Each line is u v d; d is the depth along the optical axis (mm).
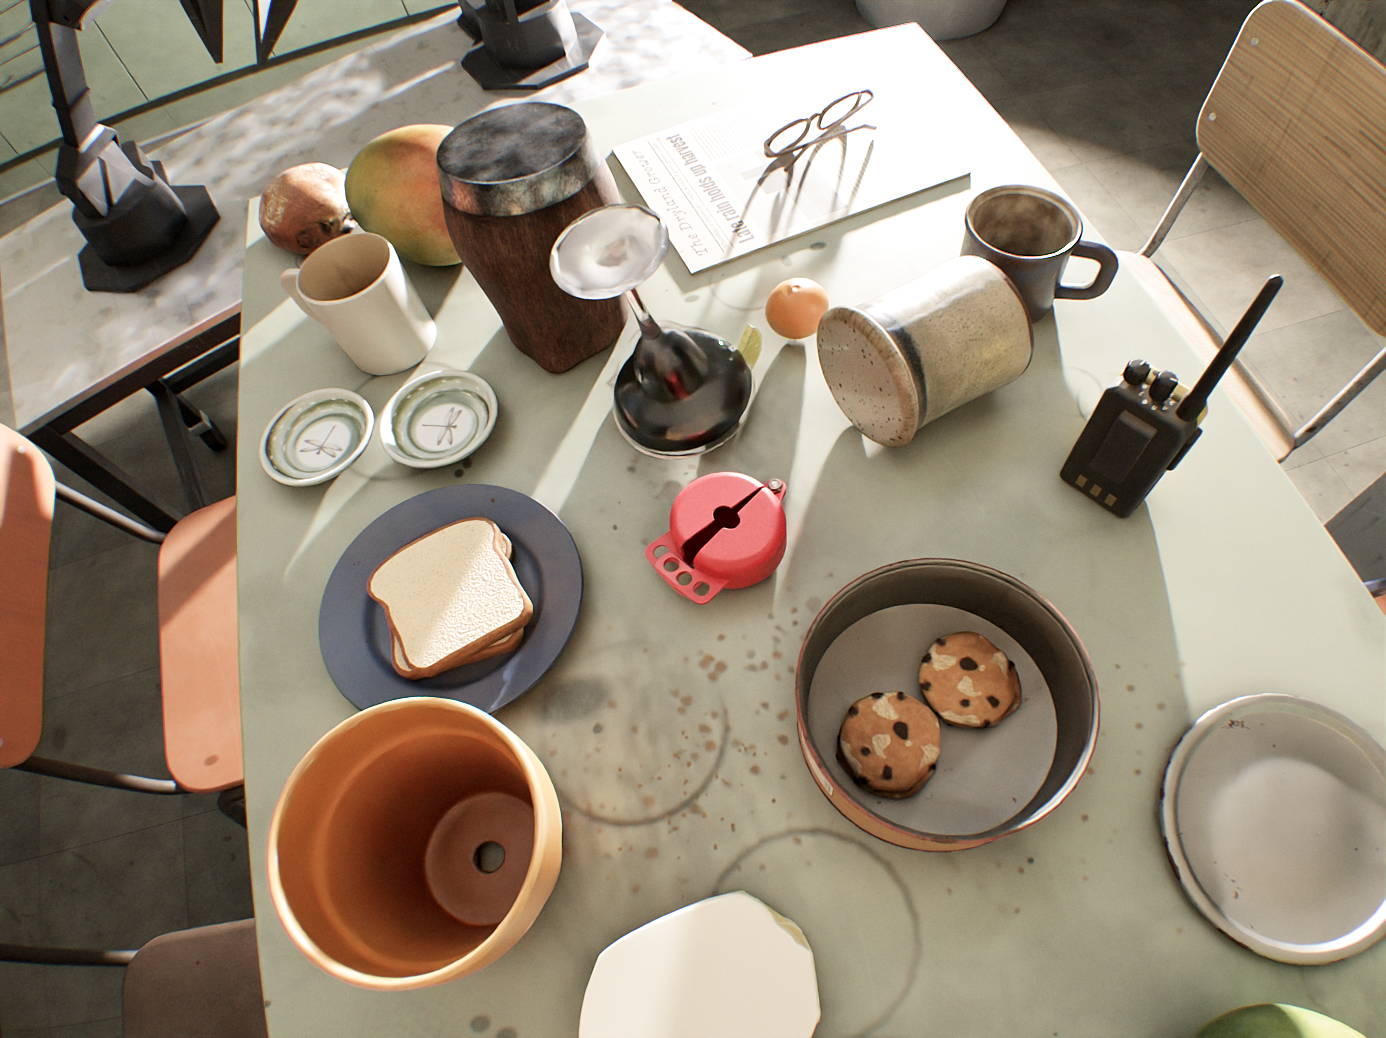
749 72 854
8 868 1196
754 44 2143
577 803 496
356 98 1137
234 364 1708
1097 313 655
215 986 706
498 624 524
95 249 961
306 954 344
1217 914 425
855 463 601
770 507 542
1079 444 538
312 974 454
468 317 705
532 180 521
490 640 524
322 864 396
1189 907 438
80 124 833
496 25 1058
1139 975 424
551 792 396
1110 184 1775
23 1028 1061
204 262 984
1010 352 549
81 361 919
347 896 400
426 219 653
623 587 566
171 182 1083
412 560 553
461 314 707
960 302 536
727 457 612
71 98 793
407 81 1145
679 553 551
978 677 496
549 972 449
